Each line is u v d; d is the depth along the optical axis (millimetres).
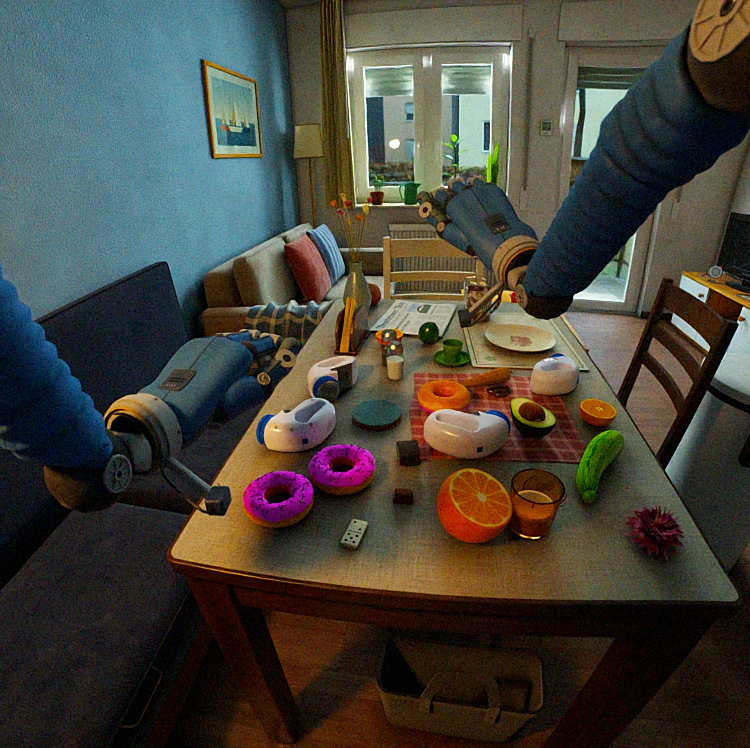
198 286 2023
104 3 1170
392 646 941
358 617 568
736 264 2546
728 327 814
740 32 180
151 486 1143
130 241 1489
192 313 1988
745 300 2270
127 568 892
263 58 2449
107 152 1292
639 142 277
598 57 2593
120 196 1397
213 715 964
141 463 386
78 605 801
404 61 2849
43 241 1088
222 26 1903
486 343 1127
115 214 1385
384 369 1024
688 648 496
